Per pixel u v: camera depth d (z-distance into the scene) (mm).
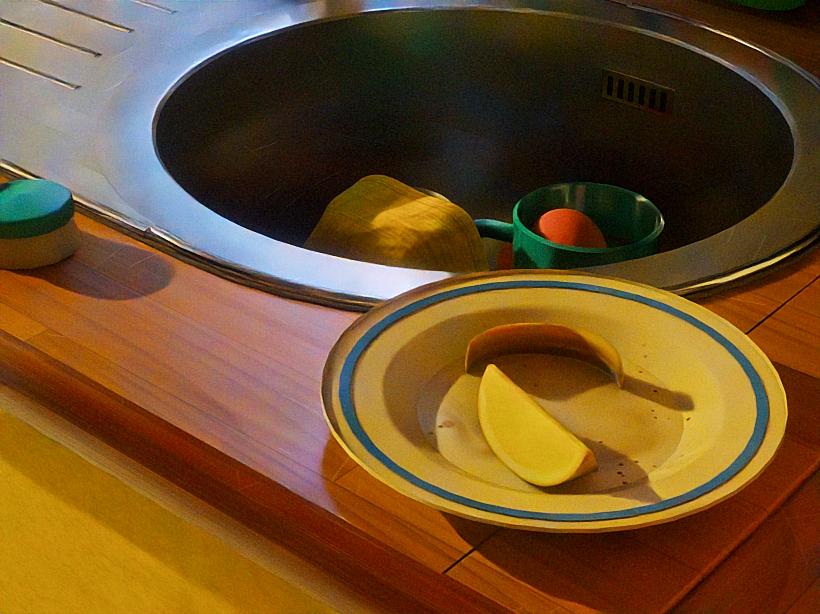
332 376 568
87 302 644
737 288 660
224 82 888
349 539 517
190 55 874
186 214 707
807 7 961
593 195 869
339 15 933
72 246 679
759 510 529
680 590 493
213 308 641
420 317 607
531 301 620
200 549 631
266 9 941
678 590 493
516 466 536
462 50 961
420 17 948
